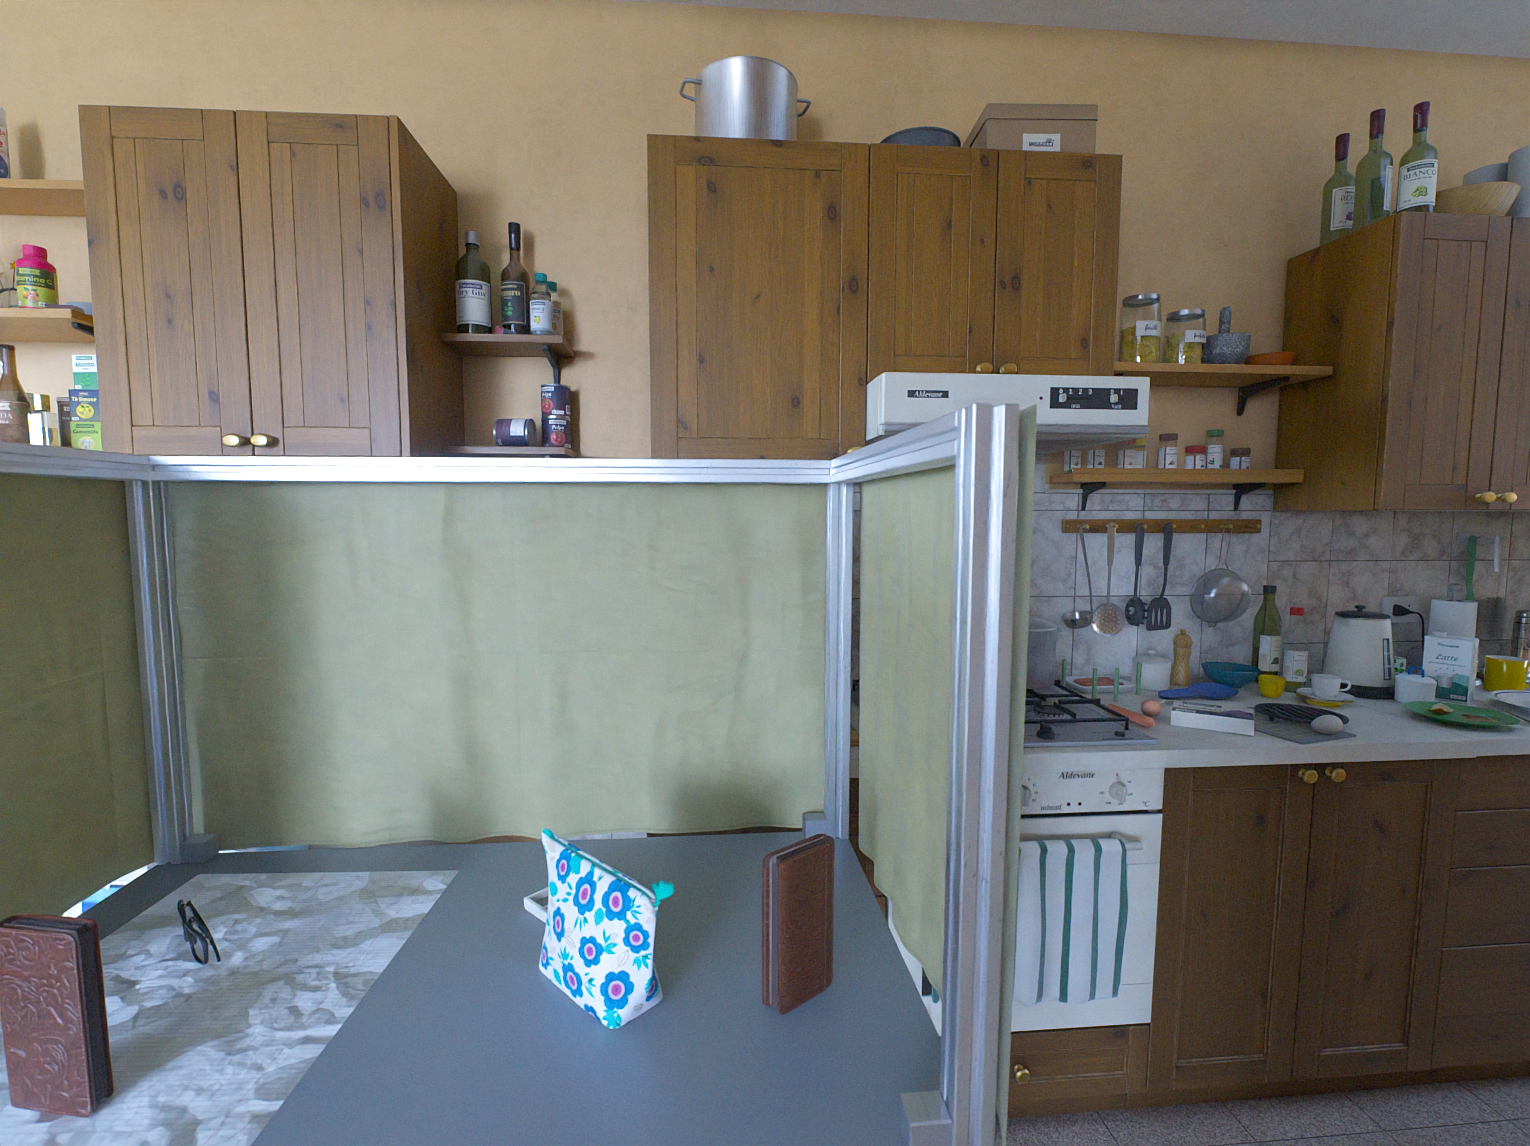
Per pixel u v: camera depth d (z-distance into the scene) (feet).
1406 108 6.565
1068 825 4.851
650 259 5.103
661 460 3.876
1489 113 6.634
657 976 2.754
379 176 4.818
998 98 6.257
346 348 4.909
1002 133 5.468
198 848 3.850
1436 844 5.117
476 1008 2.733
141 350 4.799
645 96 6.019
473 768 4.120
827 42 6.099
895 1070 2.431
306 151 4.773
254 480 3.705
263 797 4.030
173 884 3.635
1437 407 5.653
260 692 3.981
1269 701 6.004
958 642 2.040
